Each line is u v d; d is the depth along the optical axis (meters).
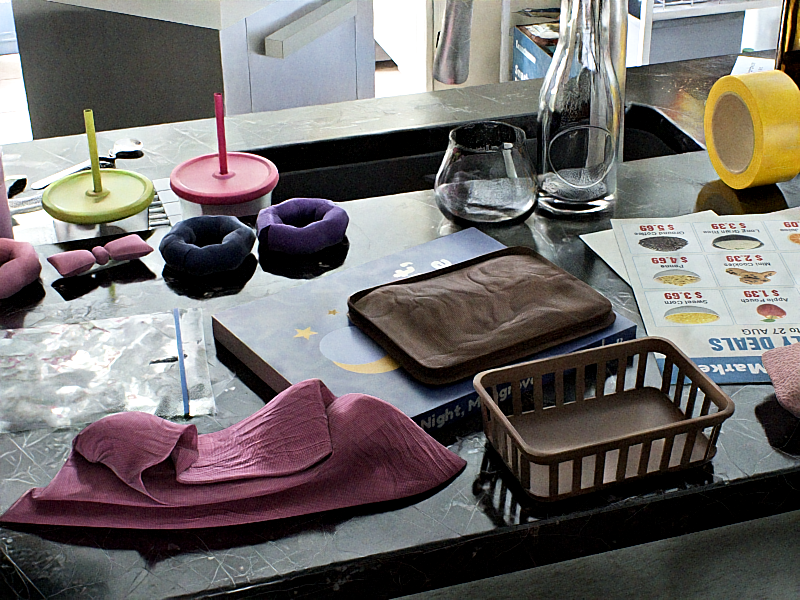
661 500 0.947
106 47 2.799
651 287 1.194
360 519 0.929
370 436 0.953
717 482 0.960
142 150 1.850
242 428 0.989
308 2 2.923
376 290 1.125
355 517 0.930
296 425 0.965
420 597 1.421
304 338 1.091
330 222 1.260
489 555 0.923
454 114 1.948
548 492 0.949
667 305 1.167
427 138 1.919
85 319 1.161
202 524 0.916
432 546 0.906
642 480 0.963
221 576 0.880
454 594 1.433
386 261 1.201
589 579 1.482
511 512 0.934
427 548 0.905
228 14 2.648
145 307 1.178
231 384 1.073
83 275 1.228
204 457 0.968
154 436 0.943
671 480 0.962
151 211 1.678
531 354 1.061
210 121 1.935
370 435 0.953
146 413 0.968
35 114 2.977
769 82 1.319
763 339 1.119
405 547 0.903
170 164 1.809
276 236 1.248
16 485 0.965
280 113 1.958
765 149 1.303
